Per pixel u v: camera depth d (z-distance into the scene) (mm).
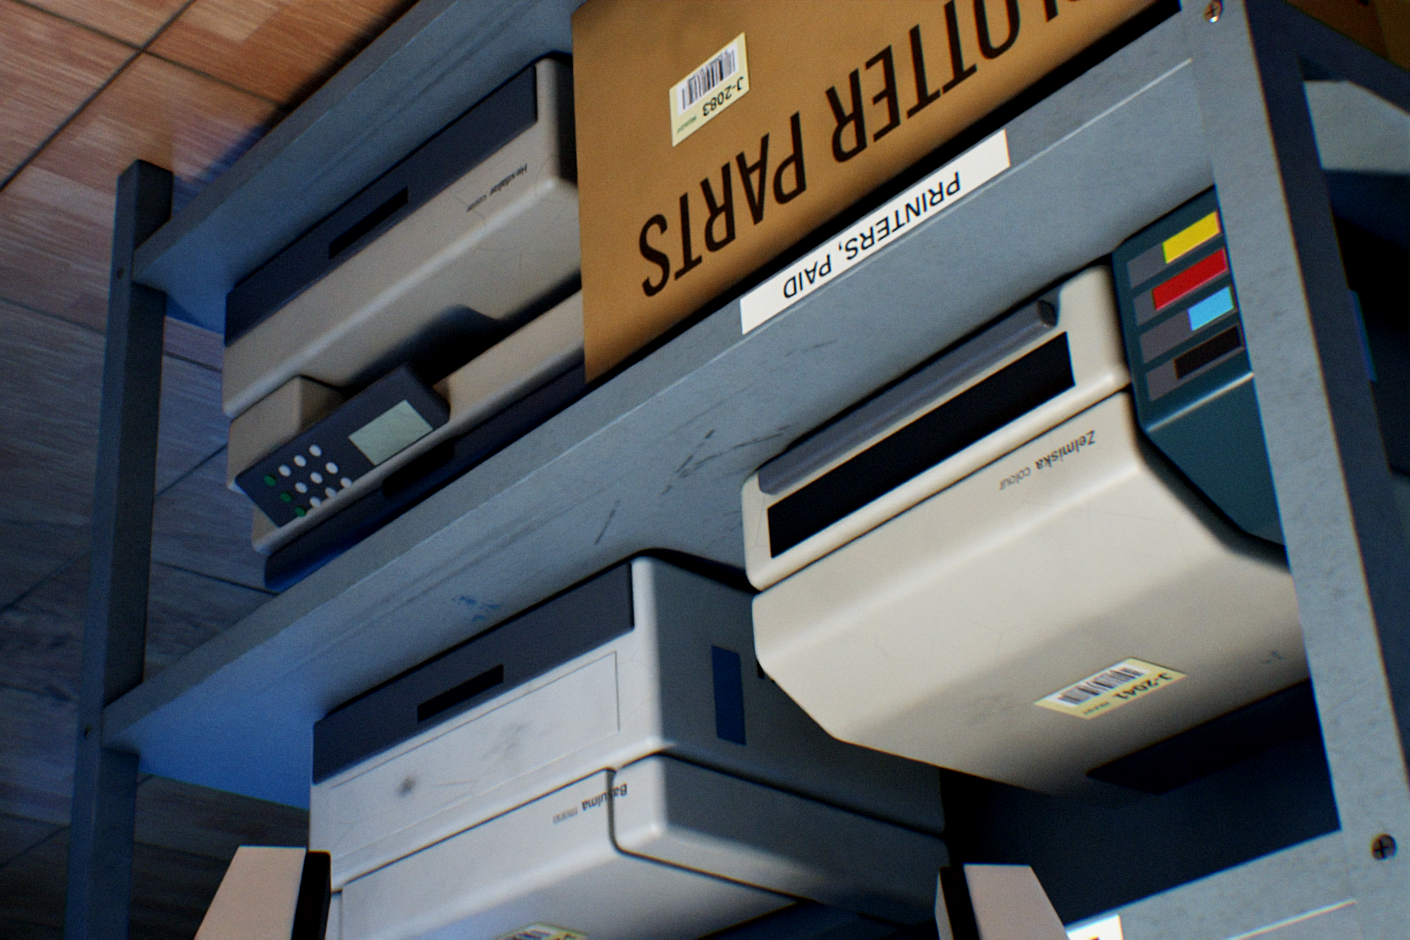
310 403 1968
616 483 1537
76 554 2783
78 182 2169
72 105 2074
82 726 1901
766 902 1625
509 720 1649
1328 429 1055
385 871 1701
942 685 1409
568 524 1583
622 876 1574
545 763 1607
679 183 1618
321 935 195
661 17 1693
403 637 1722
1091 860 1673
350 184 1969
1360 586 1019
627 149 1680
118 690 1902
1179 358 1250
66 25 1984
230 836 3561
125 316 2063
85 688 1916
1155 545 1286
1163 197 1286
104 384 2056
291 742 1878
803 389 1445
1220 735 1474
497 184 1814
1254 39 1157
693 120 1625
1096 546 1302
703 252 1574
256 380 2000
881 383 1441
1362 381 1084
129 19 1980
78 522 2717
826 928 1681
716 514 1577
